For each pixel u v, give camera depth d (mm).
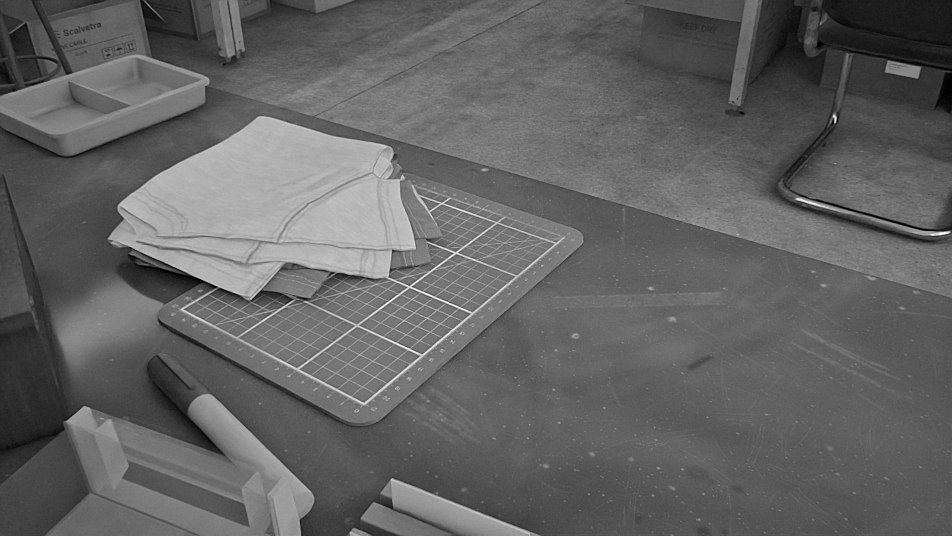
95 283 562
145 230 571
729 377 484
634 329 521
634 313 534
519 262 578
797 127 2623
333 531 393
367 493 412
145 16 3177
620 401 467
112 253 592
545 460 430
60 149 710
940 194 2264
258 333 513
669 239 609
